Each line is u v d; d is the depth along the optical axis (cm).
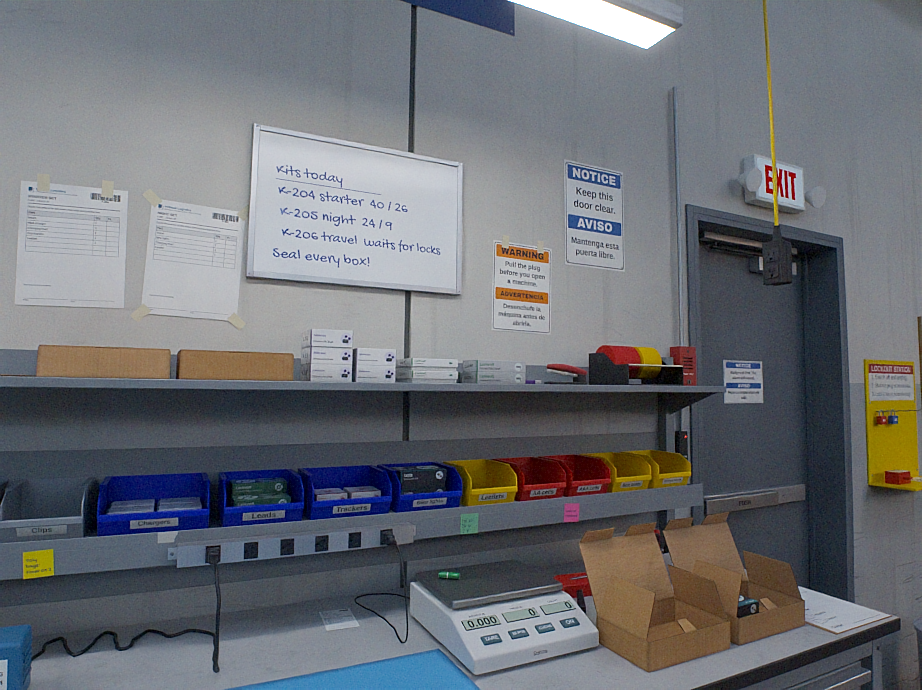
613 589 124.9
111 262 133.7
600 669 113.2
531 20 192.5
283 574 145.5
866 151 277.9
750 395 250.2
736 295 250.5
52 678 104.4
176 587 134.6
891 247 281.8
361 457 156.5
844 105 272.2
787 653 119.1
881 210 280.1
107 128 135.2
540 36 193.7
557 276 189.8
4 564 105.4
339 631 129.8
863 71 282.5
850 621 134.2
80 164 132.2
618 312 200.2
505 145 184.4
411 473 149.1
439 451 166.7
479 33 183.0
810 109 259.3
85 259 131.4
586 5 125.4
